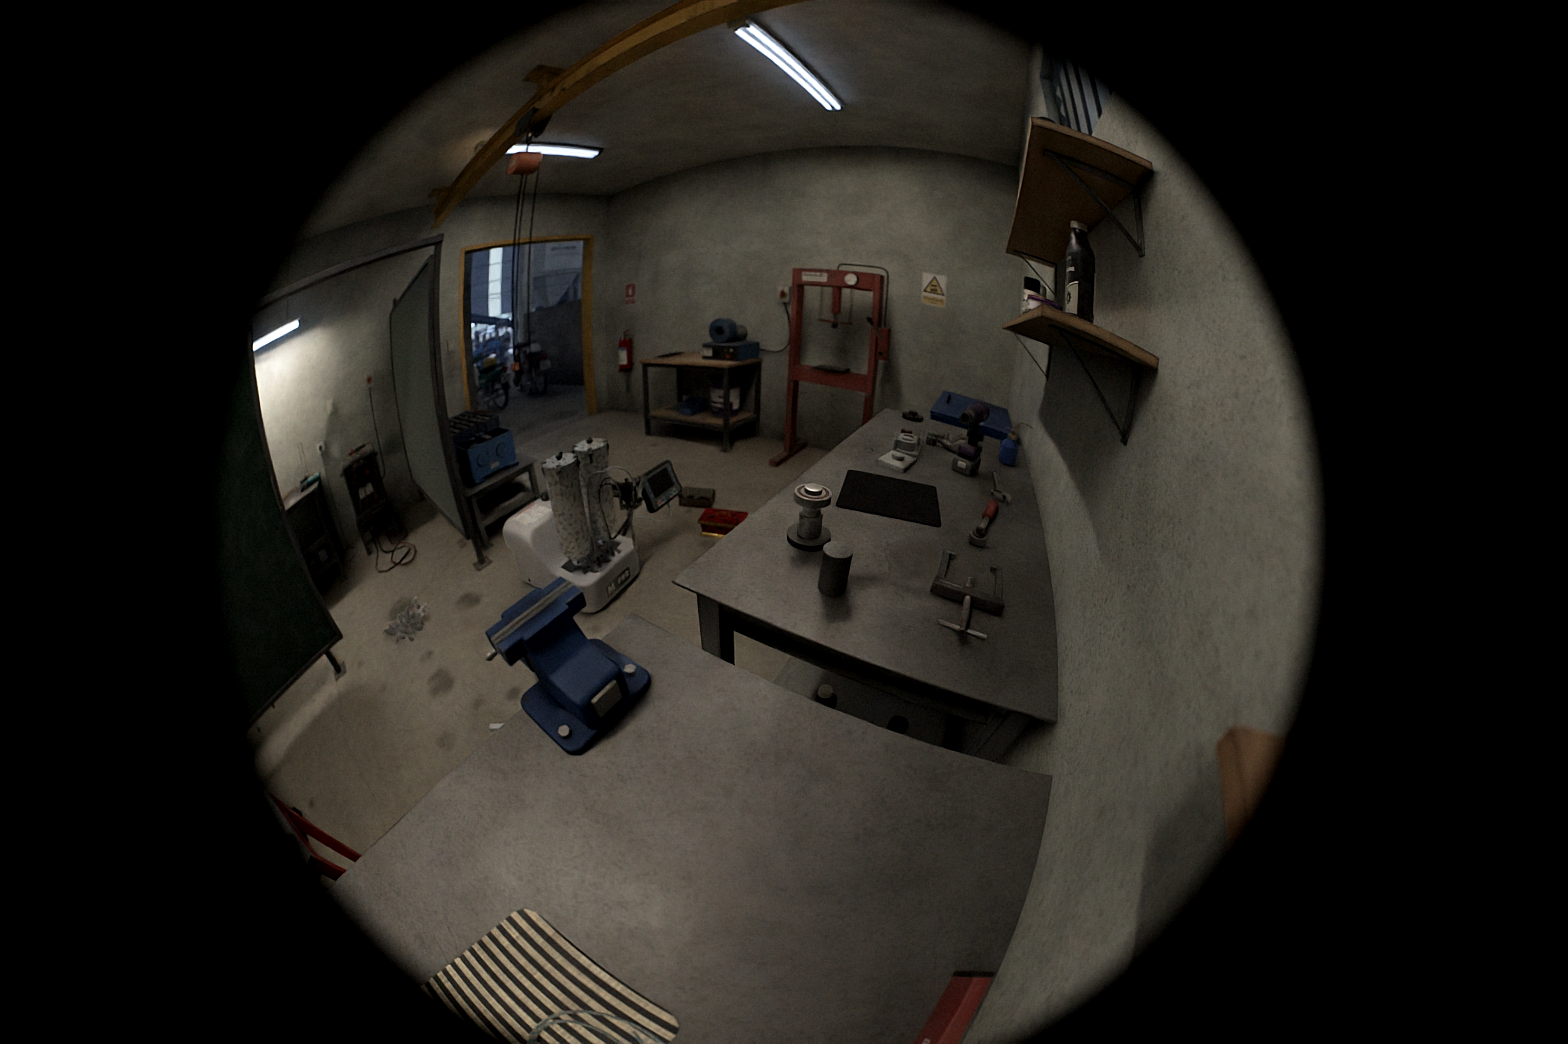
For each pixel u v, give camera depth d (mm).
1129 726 252
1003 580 733
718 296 3432
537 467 3289
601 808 352
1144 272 277
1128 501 424
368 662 1213
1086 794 269
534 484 2448
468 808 294
